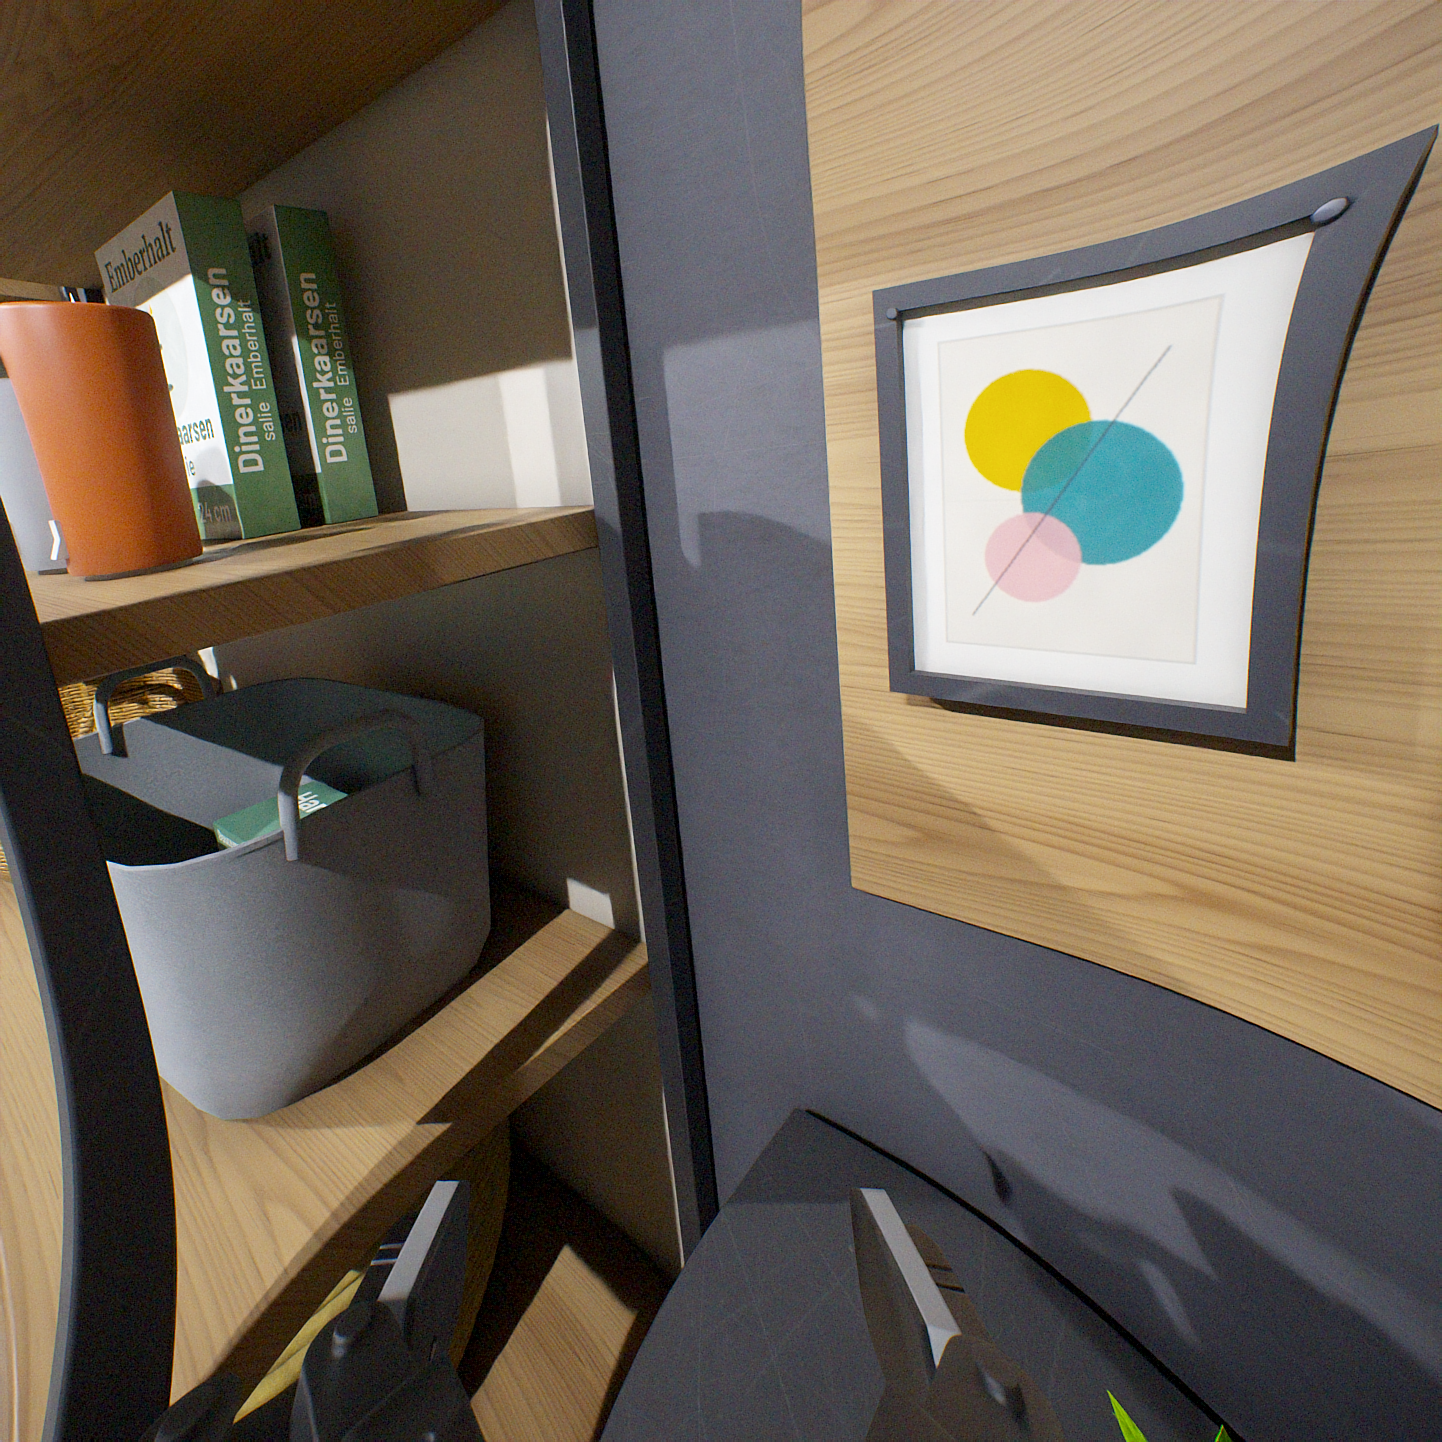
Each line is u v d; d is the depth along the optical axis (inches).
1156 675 13.40
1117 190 12.69
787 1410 16.80
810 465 18.33
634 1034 27.43
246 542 23.47
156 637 13.90
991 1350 5.15
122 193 30.83
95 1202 13.16
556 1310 28.96
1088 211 12.96
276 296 25.44
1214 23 11.95
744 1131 25.29
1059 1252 19.00
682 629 22.07
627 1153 29.51
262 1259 17.25
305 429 26.15
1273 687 12.22
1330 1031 13.85
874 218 15.23
